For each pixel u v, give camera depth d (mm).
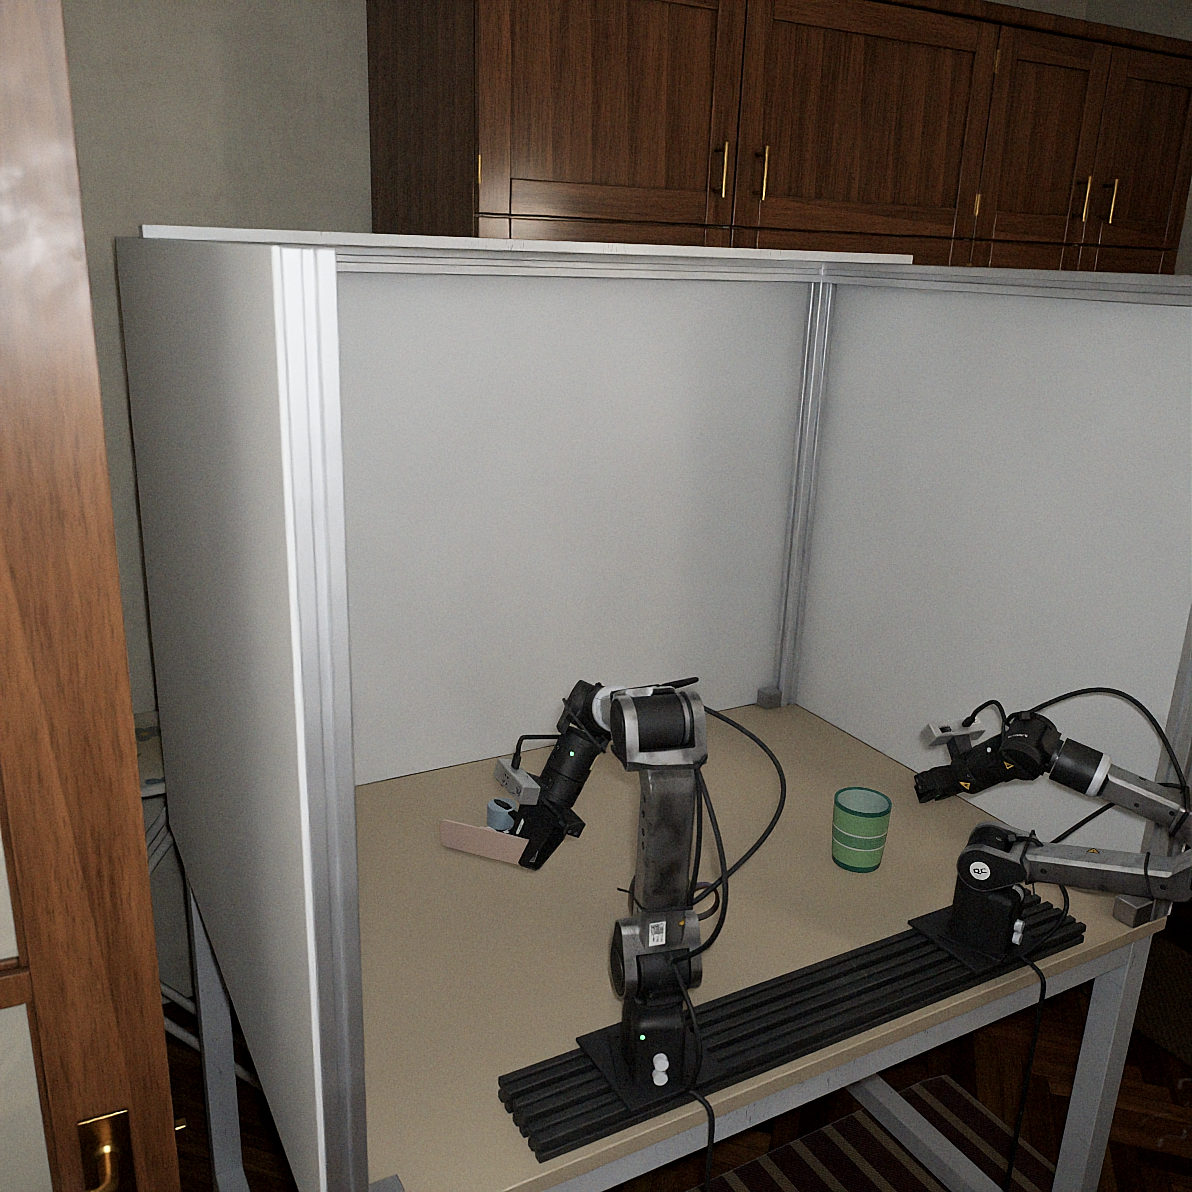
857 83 2140
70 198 776
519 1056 1311
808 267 2066
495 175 1835
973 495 1877
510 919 1577
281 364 785
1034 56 2328
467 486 1891
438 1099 1241
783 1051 1304
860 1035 1367
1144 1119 2469
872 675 2151
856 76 2134
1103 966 1612
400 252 1682
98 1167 980
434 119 1955
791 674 2352
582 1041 1287
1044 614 1777
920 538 1996
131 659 2356
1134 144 2558
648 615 2160
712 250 1728
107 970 953
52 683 865
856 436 2112
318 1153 998
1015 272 1701
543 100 1846
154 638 1672
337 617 860
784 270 2052
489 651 2005
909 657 2056
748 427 2151
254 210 2224
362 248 1652
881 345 2026
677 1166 2296
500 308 1830
